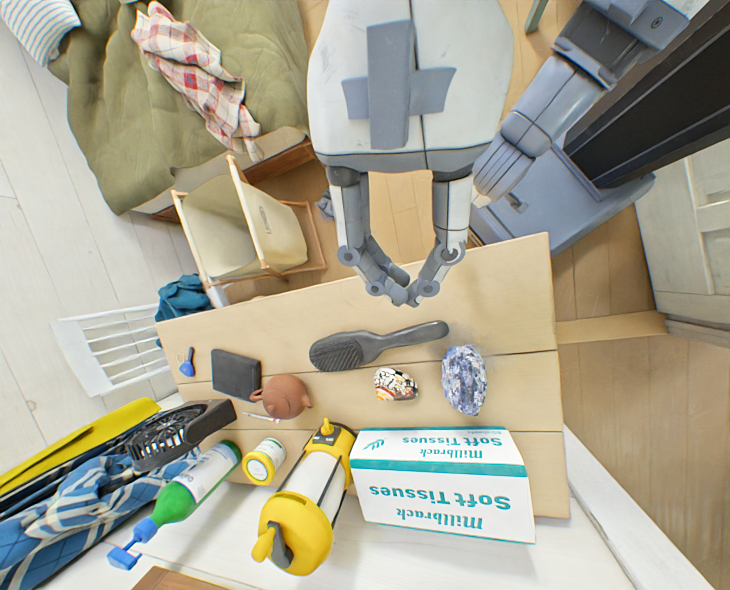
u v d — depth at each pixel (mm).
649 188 809
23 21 867
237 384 431
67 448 673
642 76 507
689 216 796
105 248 1206
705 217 754
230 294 1742
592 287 1085
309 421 421
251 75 826
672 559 265
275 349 408
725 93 427
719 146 673
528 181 866
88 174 1188
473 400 275
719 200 716
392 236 1303
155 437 376
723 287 775
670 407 1097
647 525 300
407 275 191
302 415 423
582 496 350
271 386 364
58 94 1130
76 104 1023
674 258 886
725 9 369
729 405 1032
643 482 1198
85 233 1143
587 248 1060
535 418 304
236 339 431
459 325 307
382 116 80
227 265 1114
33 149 1026
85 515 419
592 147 709
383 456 313
